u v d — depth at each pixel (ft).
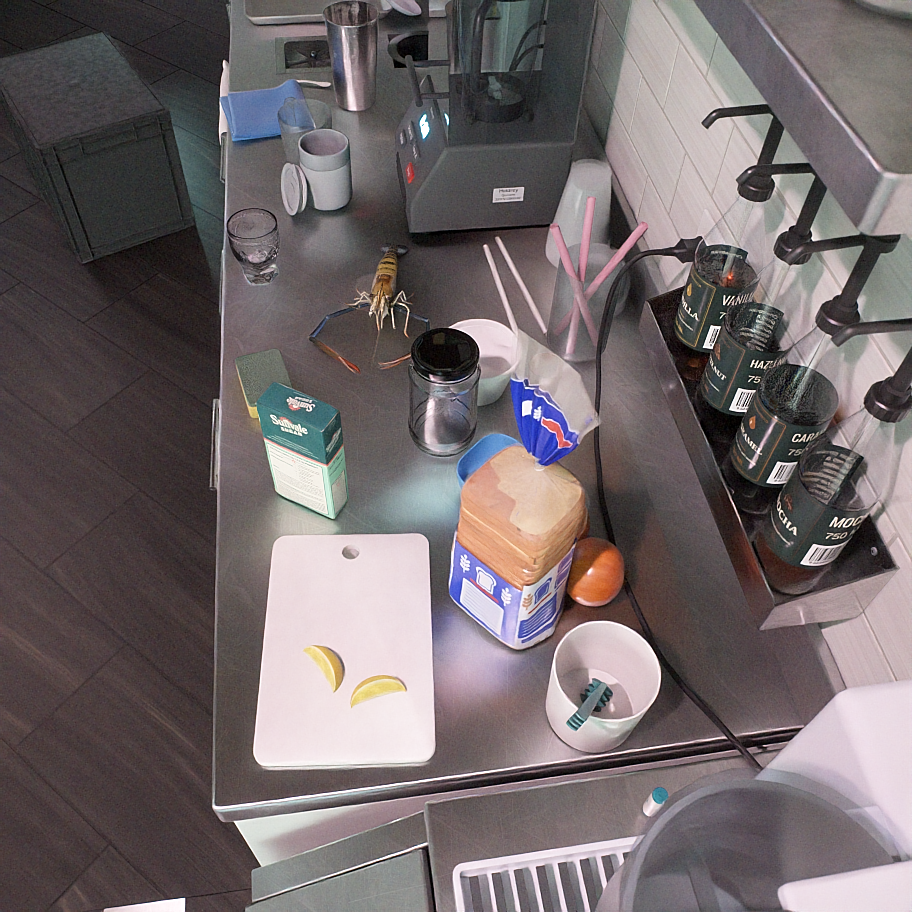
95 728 5.925
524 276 4.532
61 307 8.529
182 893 5.299
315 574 3.344
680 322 3.215
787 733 3.067
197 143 10.390
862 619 2.737
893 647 2.585
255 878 3.038
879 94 1.328
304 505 3.557
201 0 12.765
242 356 3.958
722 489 2.871
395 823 2.814
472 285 4.474
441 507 3.599
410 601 3.285
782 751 1.997
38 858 5.389
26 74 8.658
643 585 3.399
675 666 3.188
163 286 8.767
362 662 3.124
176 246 9.168
